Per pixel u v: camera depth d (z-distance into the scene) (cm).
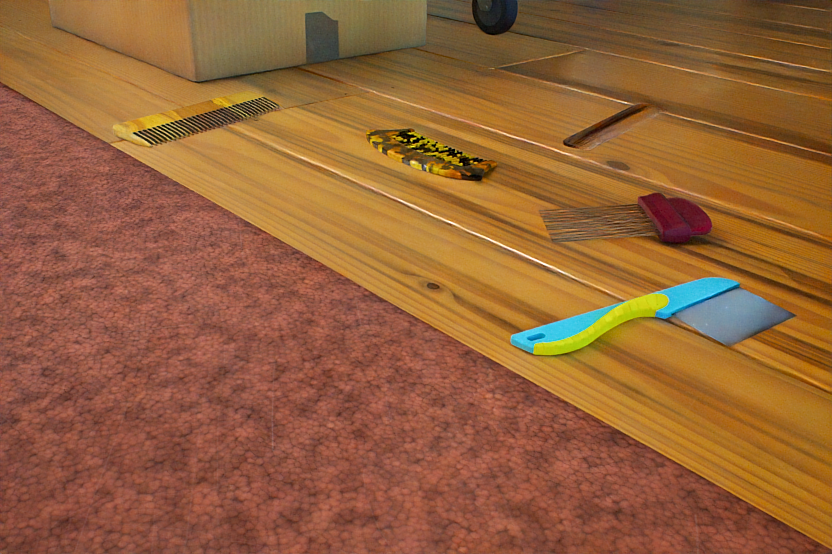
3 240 53.9
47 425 37.0
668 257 55.3
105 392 39.3
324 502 33.0
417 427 37.4
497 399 39.5
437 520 32.3
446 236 57.6
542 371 42.9
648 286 51.5
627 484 34.4
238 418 37.7
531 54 109.9
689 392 41.5
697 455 37.1
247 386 40.0
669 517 32.7
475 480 34.4
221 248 53.6
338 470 34.7
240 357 42.2
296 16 98.1
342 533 31.6
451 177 67.5
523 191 65.4
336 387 40.1
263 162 70.1
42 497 32.9
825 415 40.0
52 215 57.7
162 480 33.9
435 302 49.1
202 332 44.3
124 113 81.7
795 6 151.1
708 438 38.2
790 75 102.7
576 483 34.4
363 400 39.2
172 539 31.1
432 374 41.3
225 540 31.1
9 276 49.5
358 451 35.9
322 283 49.6
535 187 66.3
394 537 31.4
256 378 40.6
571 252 55.6
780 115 86.7
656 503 33.4
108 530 31.4
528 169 70.0
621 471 35.1
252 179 66.5
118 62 100.7
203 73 92.8
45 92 87.9
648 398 40.9
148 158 70.4
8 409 37.9
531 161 71.8
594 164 72.2
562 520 32.4
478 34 121.1
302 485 33.9
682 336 46.3
